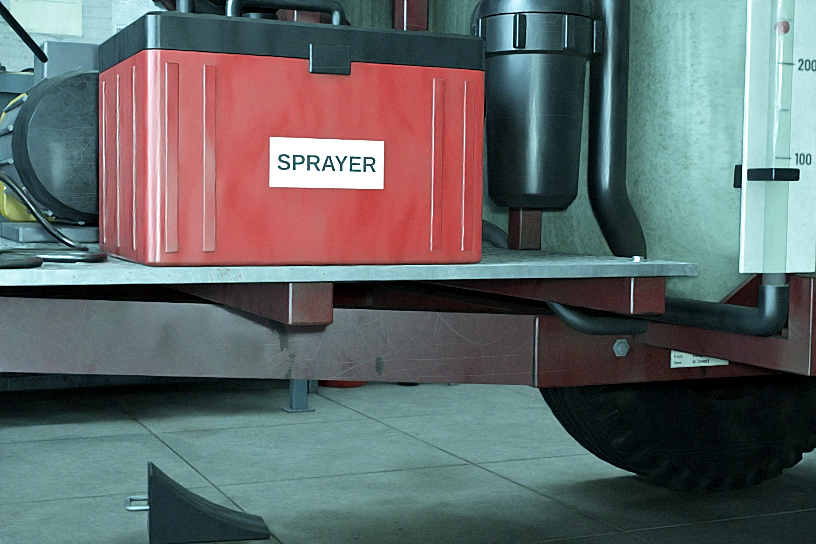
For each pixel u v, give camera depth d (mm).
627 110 1255
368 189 1004
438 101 1023
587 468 2674
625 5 1237
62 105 1319
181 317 1357
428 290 1859
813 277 1191
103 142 1086
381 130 1005
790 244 1167
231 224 957
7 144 1422
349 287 1924
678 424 2367
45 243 1388
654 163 1264
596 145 1247
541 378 1418
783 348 1228
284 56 967
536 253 1306
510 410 3415
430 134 1024
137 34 950
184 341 1359
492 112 1199
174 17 928
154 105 928
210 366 1365
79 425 3099
